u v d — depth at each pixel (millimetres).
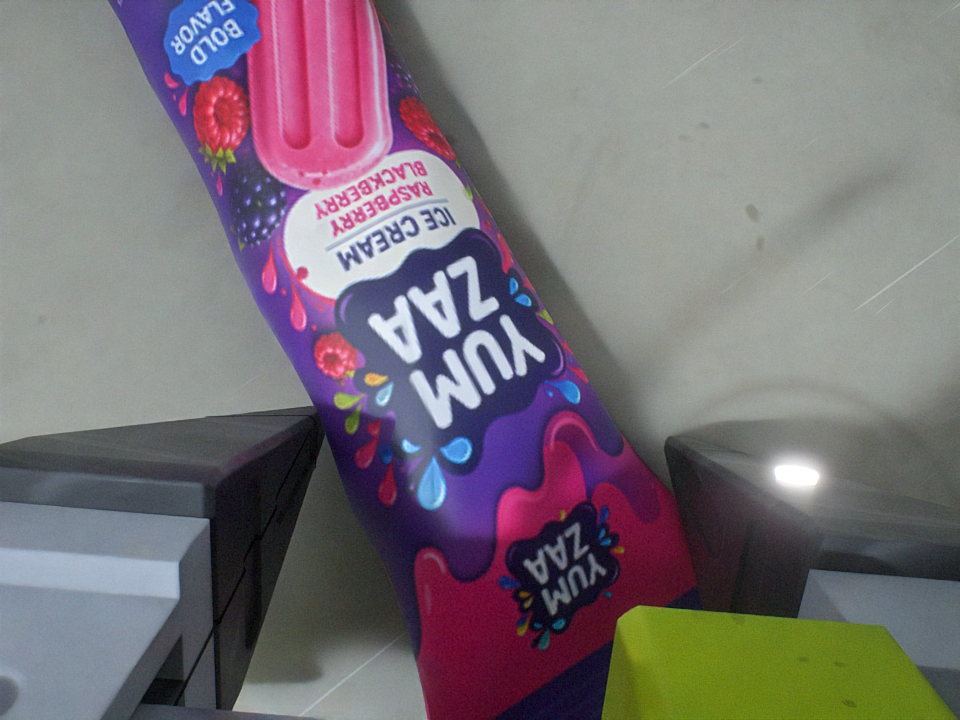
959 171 162
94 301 147
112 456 80
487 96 160
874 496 94
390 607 139
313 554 140
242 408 144
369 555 141
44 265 148
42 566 69
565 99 160
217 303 148
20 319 145
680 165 159
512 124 159
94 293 147
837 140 162
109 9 159
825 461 149
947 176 162
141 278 148
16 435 141
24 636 64
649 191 157
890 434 150
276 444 100
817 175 160
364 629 138
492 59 161
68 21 158
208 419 111
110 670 61
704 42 165
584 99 161
